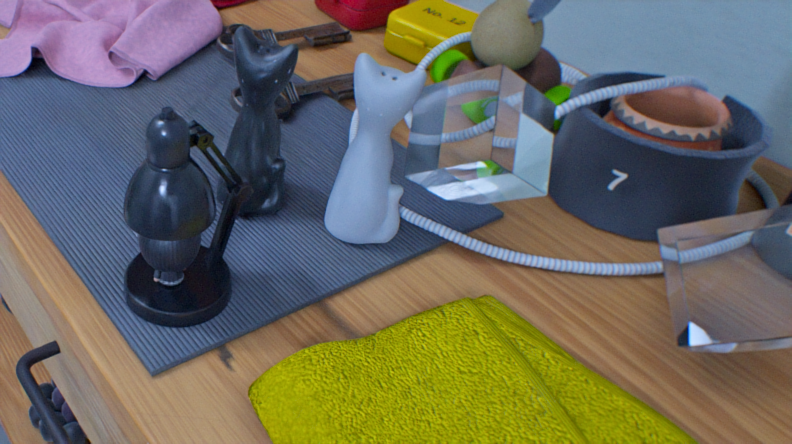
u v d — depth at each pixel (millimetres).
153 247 398
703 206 464
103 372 402
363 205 446
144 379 397
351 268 452
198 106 594
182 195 372
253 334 420
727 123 461
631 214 471
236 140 467
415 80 403
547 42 667
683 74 577
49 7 695
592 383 372
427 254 468
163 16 643
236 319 422
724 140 505
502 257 458
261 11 737
